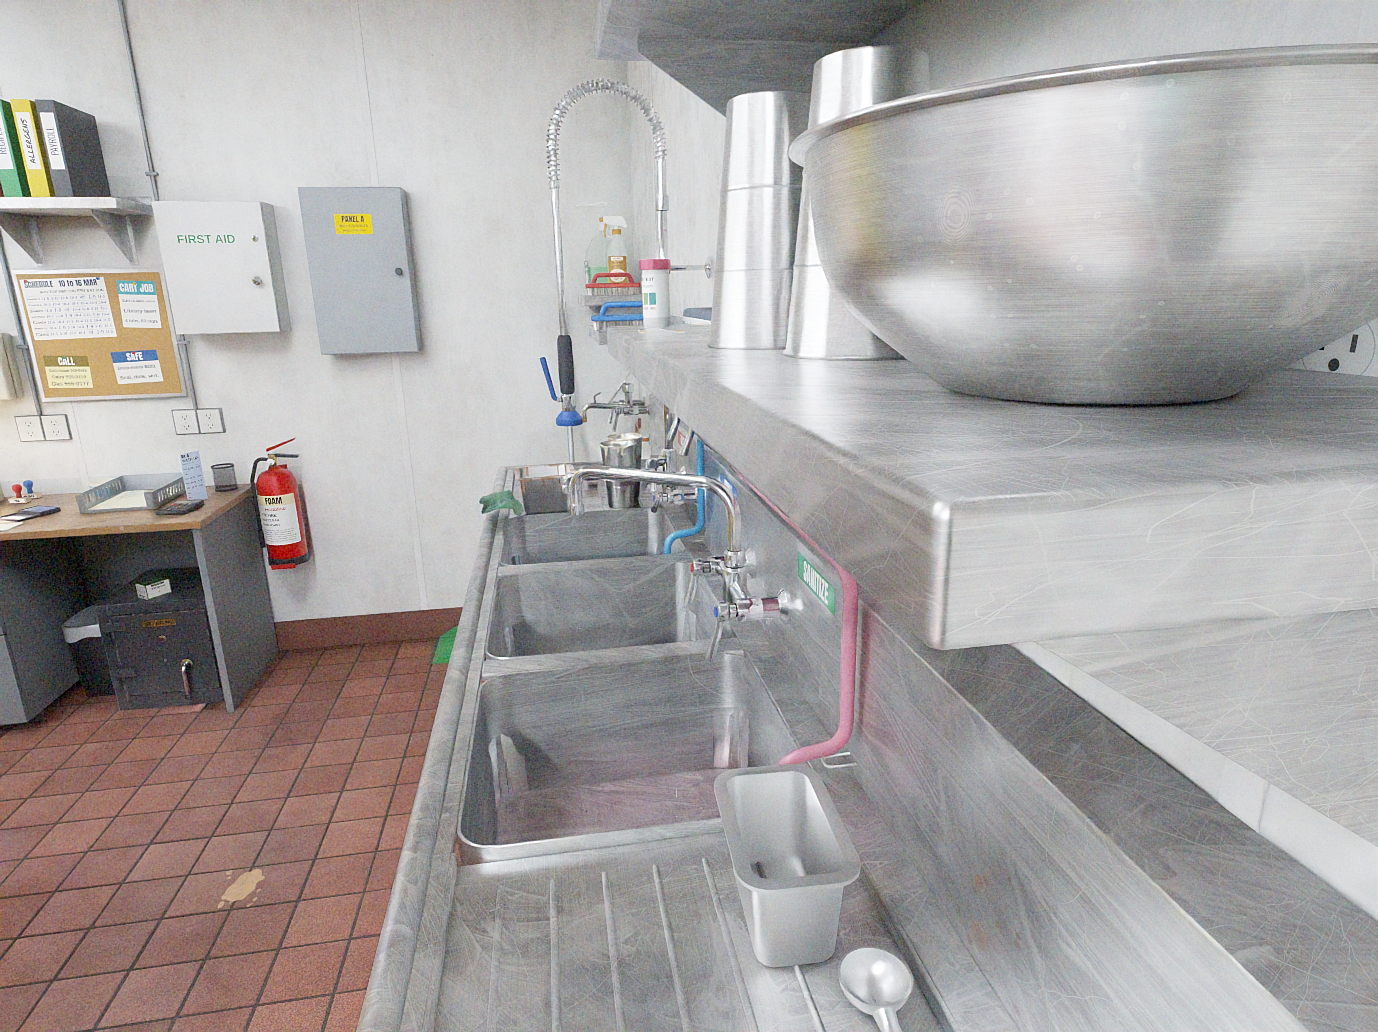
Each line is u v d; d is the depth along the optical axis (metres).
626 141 3.212
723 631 1.434
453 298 3.256
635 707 1.281
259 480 3.174
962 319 0.274
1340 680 0.330
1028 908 0.603
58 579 3.093
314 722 2.905
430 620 3.584
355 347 3.118
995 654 0.698
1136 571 0.182
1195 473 0.190
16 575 2.856
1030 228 0.240
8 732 2.880
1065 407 0.294
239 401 3.220
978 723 0.659
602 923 0.764
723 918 0.763
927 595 0.178
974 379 0.309
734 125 0.579
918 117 0.250
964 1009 0.644
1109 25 0.535
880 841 0.841
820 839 0.767
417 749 2.719
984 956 0.674
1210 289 0.234
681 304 2.259
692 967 0.712
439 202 3.154
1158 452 0.214
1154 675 0.313
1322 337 0.264
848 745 0.972
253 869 2.164
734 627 1.379
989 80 0.227
